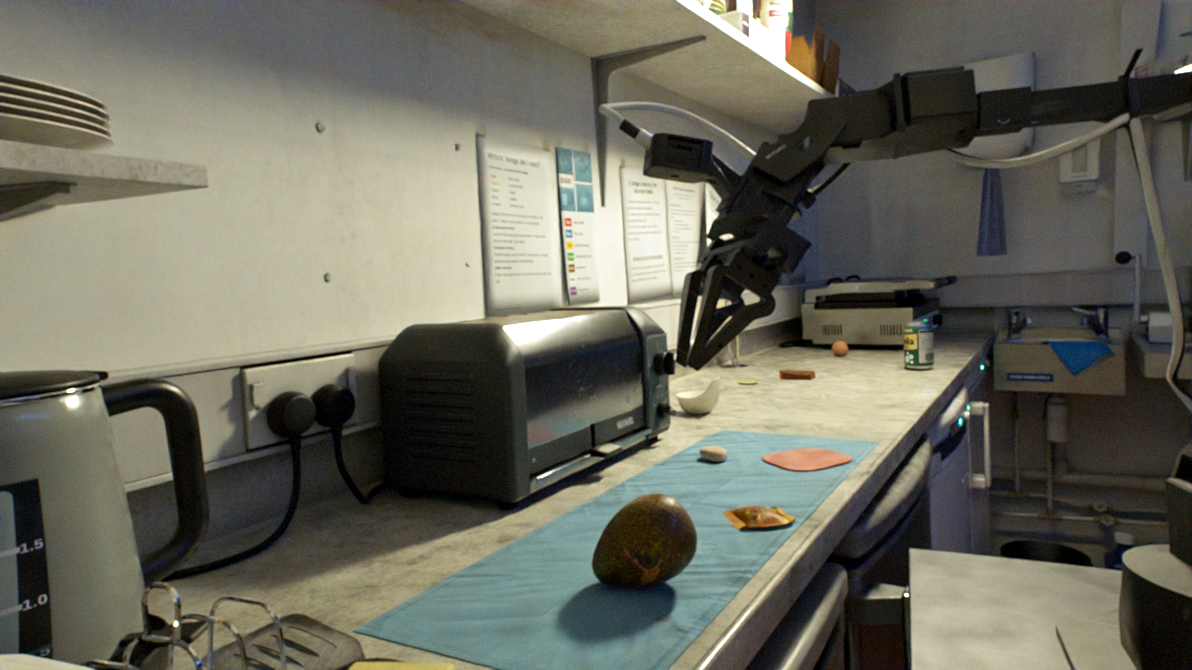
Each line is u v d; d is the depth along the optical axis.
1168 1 2.456
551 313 1.172
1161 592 0.582
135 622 0.565
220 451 0.818
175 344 0.827
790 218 0.594
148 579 0.620
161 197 0.817
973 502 2.134
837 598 0.831
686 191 1.942
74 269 0.750
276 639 0.619
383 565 0.759
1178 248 2.479
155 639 0.475
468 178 1.225
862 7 2.869
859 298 2.384
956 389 1.789
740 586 0.665
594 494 0.955
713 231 0.642
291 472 0.936
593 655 0.560
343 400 0.914
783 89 1.921
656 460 1.108
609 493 0.953
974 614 0.716
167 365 0.801
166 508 0.812
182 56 0.839
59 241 0.741
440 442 0.934
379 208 1.066
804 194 0.628
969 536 1.843
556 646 0.576
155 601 0.714
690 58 1.593
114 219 0.779
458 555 0.773
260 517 0.902
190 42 0.847
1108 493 2.621
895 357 2.144
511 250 1.313
